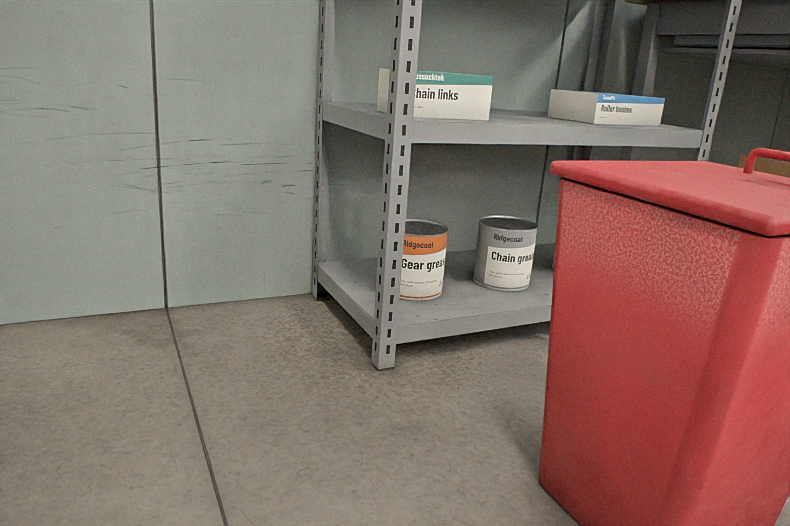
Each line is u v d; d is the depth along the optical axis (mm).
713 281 604
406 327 1253
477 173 1769
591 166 771
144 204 1390
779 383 663
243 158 1457
